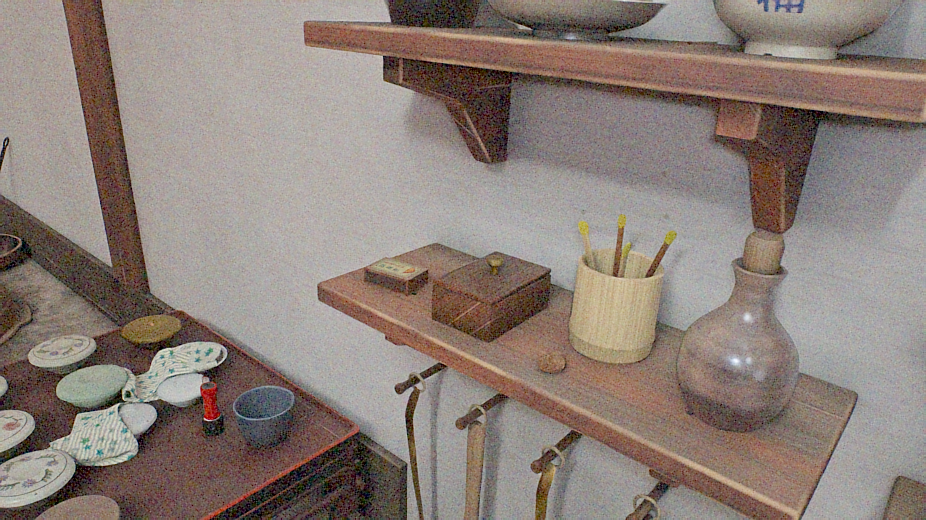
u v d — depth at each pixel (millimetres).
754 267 462
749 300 469
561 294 718
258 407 998
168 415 1027
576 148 678
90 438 911
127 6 1256
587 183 681
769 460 464
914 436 539
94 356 1180
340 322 1064
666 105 602
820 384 566
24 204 2106
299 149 1007
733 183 580
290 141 1018
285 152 1035
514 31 597
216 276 1321
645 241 654
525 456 858
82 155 1637
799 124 470
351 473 1027
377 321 659
